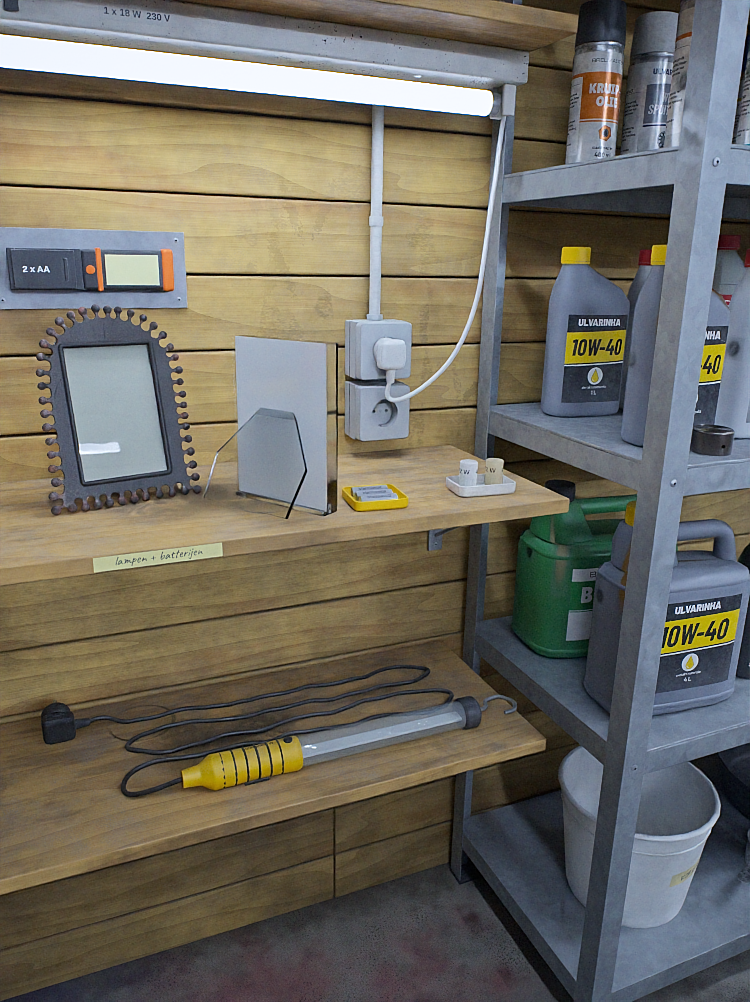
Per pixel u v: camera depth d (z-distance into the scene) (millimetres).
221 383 1013
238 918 1271
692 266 759
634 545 871
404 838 1366
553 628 1130
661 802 1282
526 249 1136
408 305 1088
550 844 1326
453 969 1212
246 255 981
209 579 1084
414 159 1032
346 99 846
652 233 1217
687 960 1106
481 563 1242
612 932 1012
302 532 788
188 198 935
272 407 841
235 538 762
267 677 1147
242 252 978
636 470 859
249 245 979
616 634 975
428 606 1246
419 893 1358
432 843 1397
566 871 1245
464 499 902
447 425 1168
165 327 967
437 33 829
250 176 956
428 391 1137
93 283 896
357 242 1033
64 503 818
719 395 972
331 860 1315
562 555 1102
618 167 836
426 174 1044
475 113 909
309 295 1028
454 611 1270
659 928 1159
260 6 750
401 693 1104
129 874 1166
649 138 1020
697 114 728
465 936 1272
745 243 1297
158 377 877
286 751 916
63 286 880
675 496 836
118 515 823
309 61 820
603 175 859
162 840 823
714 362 892
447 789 1375
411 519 835
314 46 795
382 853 1355
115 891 1165
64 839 819
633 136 1028
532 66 1064
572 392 1066
